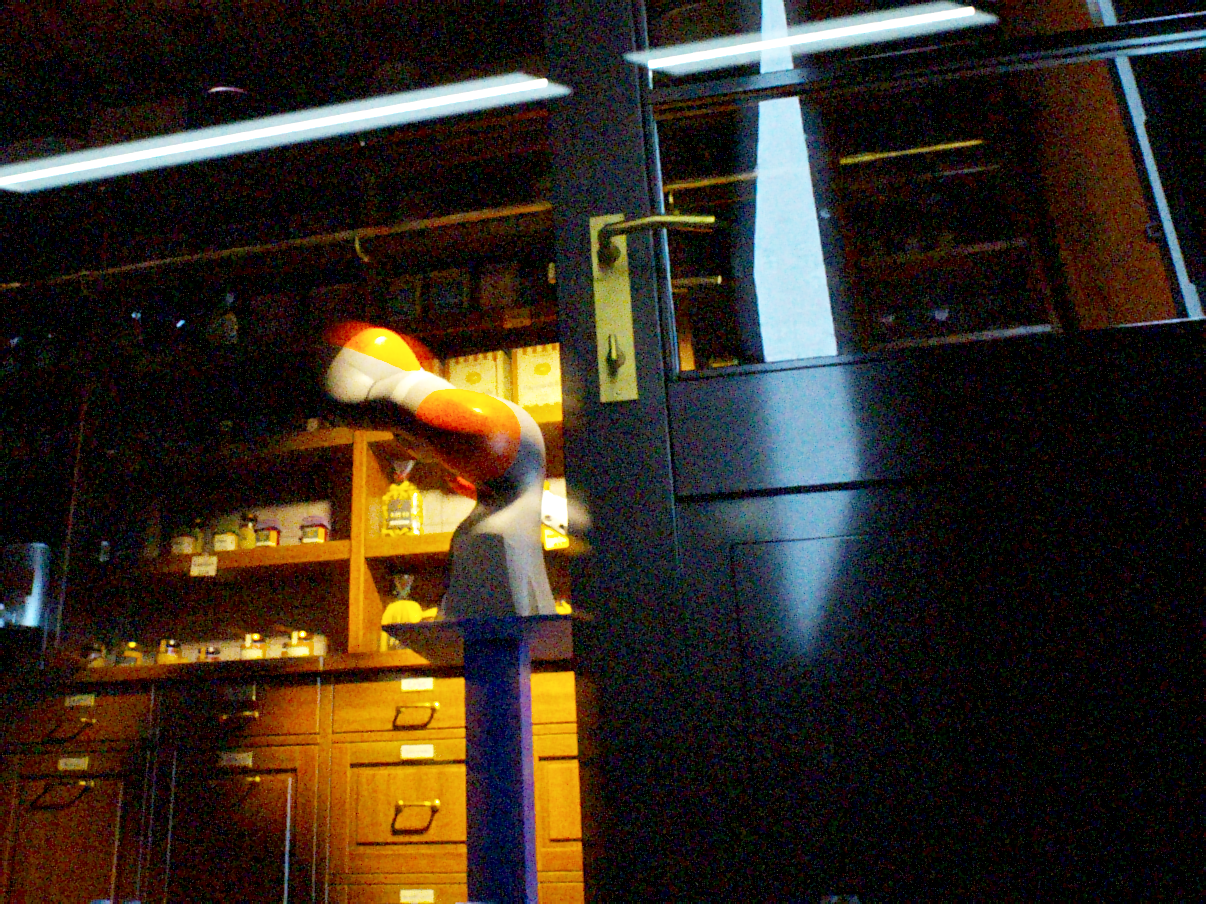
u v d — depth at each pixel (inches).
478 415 87.30
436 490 138.47
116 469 140.03
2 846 116.81
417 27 166.02
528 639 84.00
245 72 172.26
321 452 137.93
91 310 148.97
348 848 108.04
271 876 108.75
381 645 124.87
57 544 149.58
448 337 138.46
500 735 80.92
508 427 87.86
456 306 137.81
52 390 151.85
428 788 108.04
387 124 145.49
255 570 135.48
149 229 161.93
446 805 107.02
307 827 109.49
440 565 133.85
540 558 86.37
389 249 140.92
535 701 108.36
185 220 159.90
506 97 141.91
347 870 107.08
